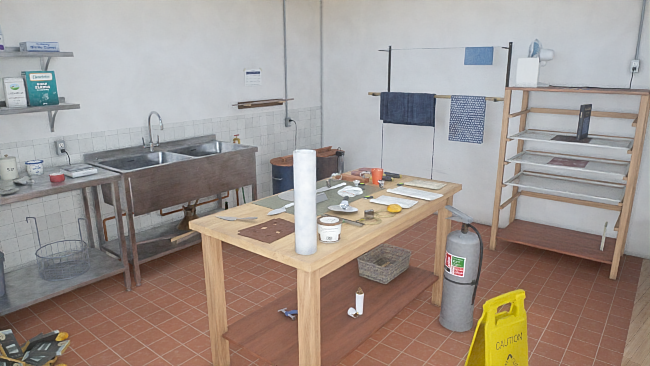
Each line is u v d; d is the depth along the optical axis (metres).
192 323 2.854
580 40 3.724
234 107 4.558
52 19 3.114
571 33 3.755
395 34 4.806
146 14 3.660
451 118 4.278
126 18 3.534
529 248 3.993
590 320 2.836
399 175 3.031
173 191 3.437
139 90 3.725
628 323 2.790
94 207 3.540
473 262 2.631
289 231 2.060
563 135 3.819
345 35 5.211
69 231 3.453
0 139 2.984
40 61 3.100
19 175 3.019
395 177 3.034
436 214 4.941
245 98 4.653
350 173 3.181
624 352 2.504
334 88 5.472
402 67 4.836
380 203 2.459
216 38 4.246
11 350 2.334
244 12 4.456
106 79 3.492
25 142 3.109
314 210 1.779
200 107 4.234
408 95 4.494
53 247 3.375
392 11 4.770
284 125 5.180
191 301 3.125
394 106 4.621
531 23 3.938
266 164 5.052
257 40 4.651
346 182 2.927
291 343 2.282
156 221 4.056
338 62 5.354
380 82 5.048
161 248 3.546
